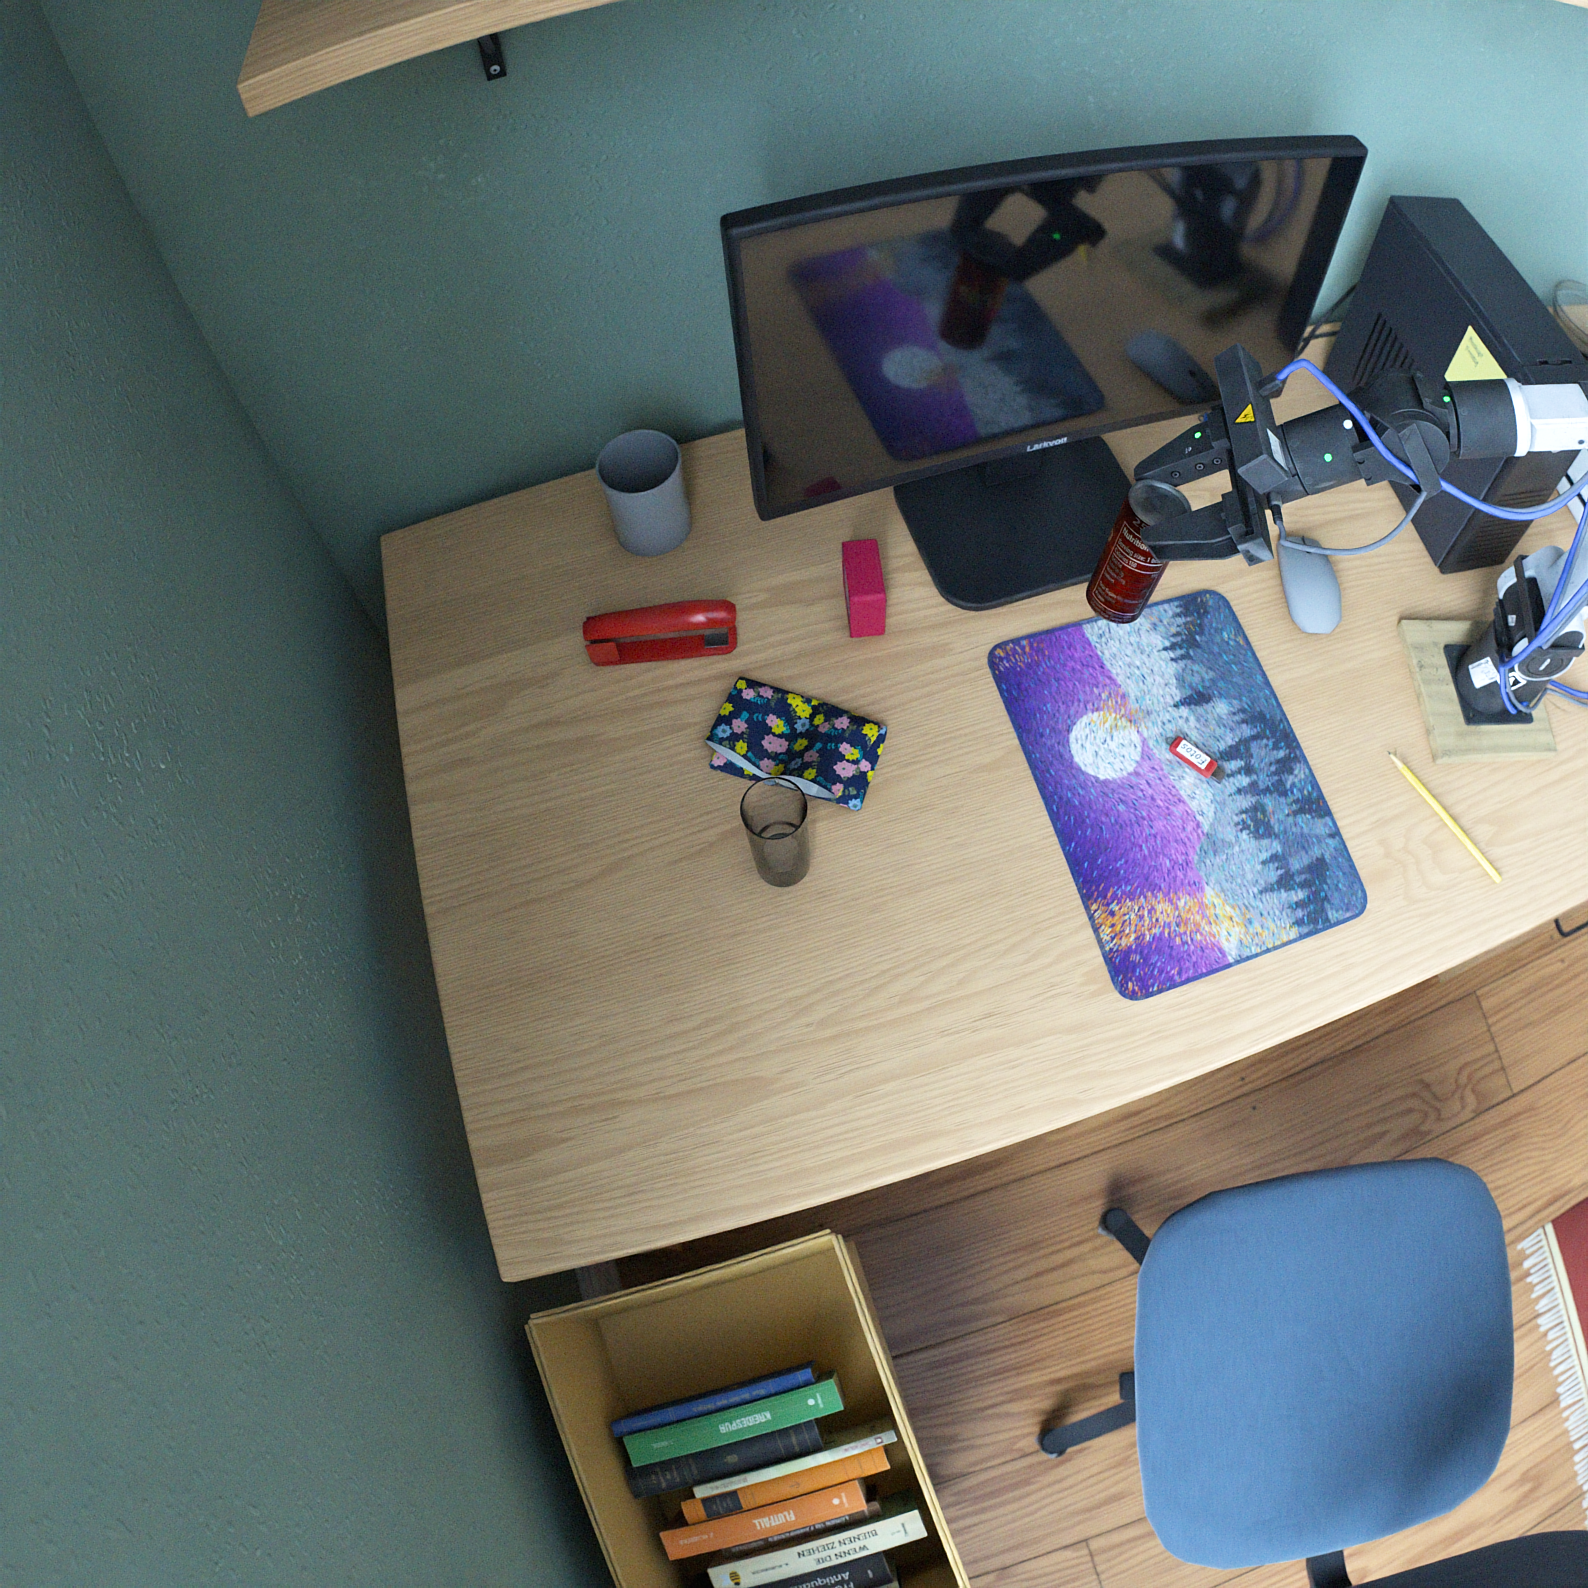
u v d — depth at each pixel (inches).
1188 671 41.00
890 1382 36.44
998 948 37.11
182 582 29.00
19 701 18.87
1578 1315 55.31
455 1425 30.65
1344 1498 36.54
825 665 41.47
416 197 31.97
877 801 39.29
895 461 37.69
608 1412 42.04
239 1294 21.31
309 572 42.20
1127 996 36.23
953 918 37.56
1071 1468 54.69
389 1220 32.26
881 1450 39.75
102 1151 17.94
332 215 31.25
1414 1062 63.24
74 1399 13.79
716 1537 38.17
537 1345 37.03
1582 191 43.53
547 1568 32.38
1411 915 37.06
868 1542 37.93
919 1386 57.05
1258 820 38.57
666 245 37.54
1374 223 44.42
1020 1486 54.40
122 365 26.09
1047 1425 55.82
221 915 27.10
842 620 42.22
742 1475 39.31
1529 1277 57.01
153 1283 17.99
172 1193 20.11
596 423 44.74
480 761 40.26
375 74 27.12
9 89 18.25
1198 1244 41.58
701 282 39.66
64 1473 12.51
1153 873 37.90
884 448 36.89
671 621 39.96
